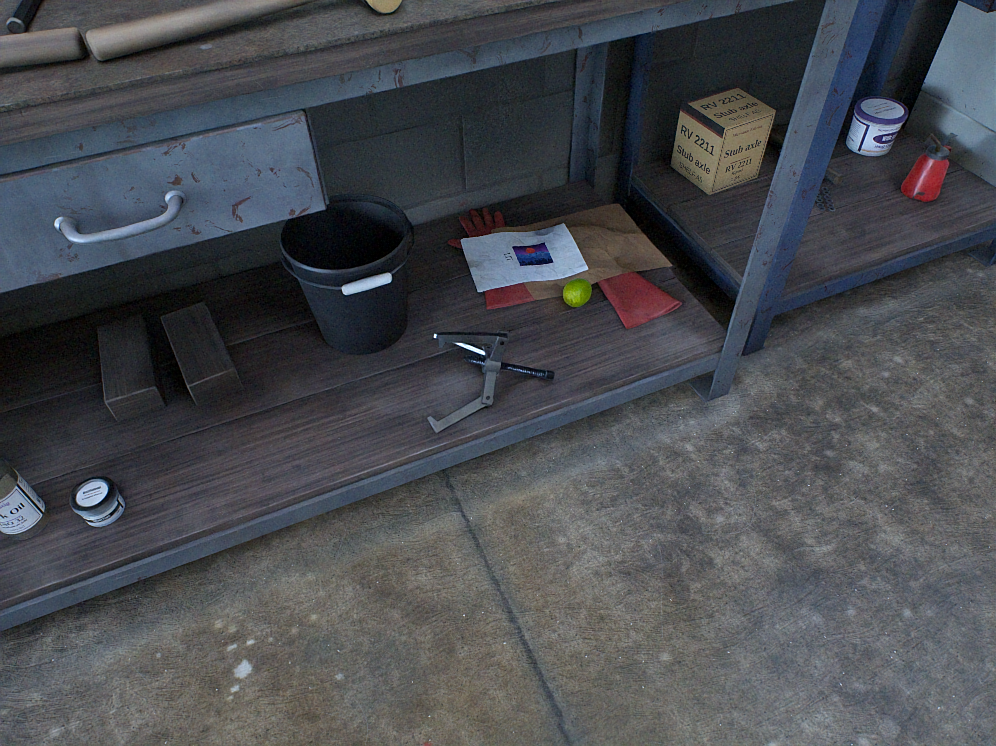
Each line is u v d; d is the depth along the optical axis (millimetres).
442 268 1632
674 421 1532
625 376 1404
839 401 1560
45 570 1154
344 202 1418
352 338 1413
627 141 1824
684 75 1790
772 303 1552
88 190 738
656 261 1629
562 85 1668
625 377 1403
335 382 1409
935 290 1789
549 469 1457
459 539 1356
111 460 1296
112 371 1357
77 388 1412
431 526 1376
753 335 1610
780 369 1625
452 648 1219
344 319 1368
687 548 1334
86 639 1242
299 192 835
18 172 708
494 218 1754
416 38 745
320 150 1536
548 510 1394
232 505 1227
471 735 1128
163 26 684
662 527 1364
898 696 1154
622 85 1736
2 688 1190
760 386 1592
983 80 1882
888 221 1715
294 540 1362
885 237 1675
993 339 1673
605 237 1667
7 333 1532
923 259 1695
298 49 701
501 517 1386
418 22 731
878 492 1406
